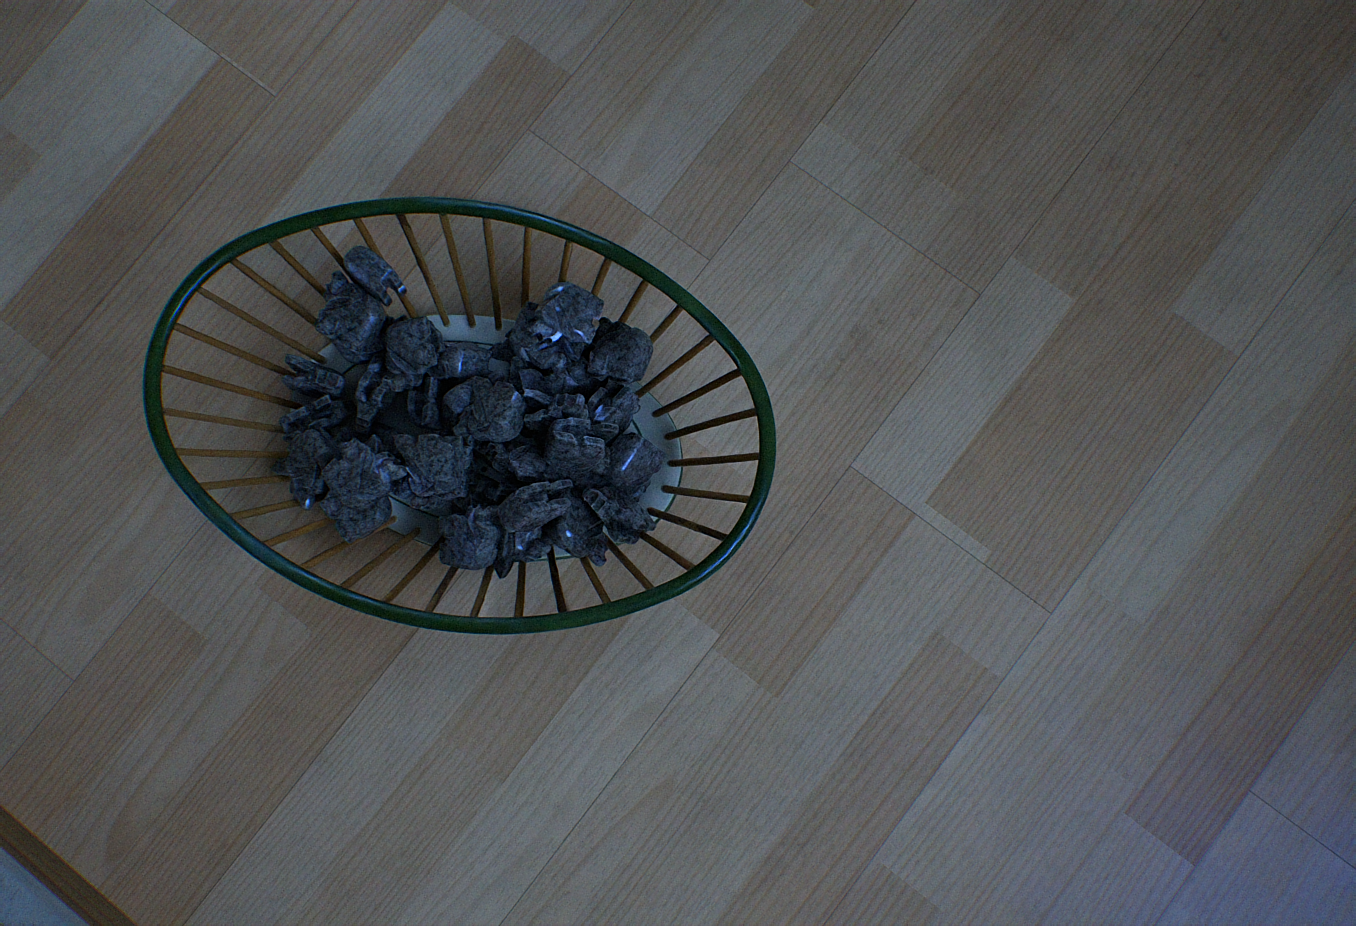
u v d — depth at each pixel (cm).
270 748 94.6
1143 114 99.3
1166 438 95.1
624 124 101.1
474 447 90.6
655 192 100.1
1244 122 98.8
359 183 101.4
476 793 93.4
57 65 104.3
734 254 99.0
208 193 101.9
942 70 100.6
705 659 94.1
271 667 95.5
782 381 97.2
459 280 93.3
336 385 92.0
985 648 93.3
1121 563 93.8
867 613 94.1
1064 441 95.5
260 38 103.8
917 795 91.9
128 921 92.4
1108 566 93.8
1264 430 94.9
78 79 104.0
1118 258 97.5
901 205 99.0
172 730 95.1
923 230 98.6
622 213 100.0
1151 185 98.3
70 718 95.6
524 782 93.3
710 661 94.1
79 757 95.1
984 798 91.6
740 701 93.5
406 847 93.0
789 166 99.9
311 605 96.2
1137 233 97.8
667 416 95.2
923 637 93.6
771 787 92.4
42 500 98.5
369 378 90.9
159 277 100.9
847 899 90.9
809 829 91.8
